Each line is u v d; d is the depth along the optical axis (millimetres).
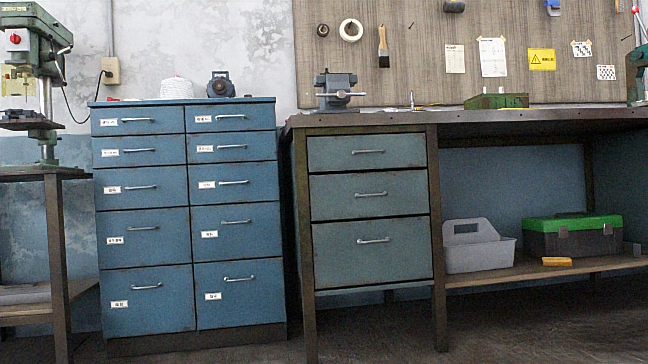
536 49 2304
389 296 2103
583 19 2356
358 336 1721
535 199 2328
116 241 1590
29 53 1571
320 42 2109
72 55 1950
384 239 1449
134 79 1995
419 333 1713
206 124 1649
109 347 1610
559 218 1945
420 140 1508
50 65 1694
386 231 1484
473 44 2243
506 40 2275
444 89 2213
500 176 2295
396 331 1752
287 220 2026
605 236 1921
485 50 2253
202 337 1667
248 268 1669
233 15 2073
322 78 1412
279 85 2106
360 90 2140
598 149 2253
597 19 2372
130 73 1992
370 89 2148
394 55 2171
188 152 1637
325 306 2132
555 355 1416
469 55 2238
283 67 2110
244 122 1673
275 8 2106
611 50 2384
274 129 1692
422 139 1509
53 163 1735
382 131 1485
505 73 2268
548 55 2315
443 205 2239
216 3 2060
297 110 2119
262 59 2093
